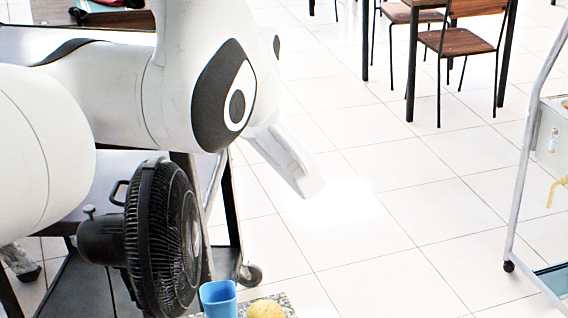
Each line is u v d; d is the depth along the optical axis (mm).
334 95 4429
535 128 2644
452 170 3778
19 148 376
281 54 4908
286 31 5291
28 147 382
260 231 3167
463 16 3823
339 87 4536
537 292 2983
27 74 410
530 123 2607
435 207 3460
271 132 752
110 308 2393
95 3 3217
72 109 424
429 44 4065
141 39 2111
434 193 3568
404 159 3830
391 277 2979
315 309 2771
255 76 658
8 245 2628
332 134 3995
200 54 596
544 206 3559
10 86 388
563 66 5202
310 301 2808
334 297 2841
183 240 1494
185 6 587
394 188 3573
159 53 591
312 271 2965
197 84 589
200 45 596
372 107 4334
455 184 3659
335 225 3258
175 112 592
